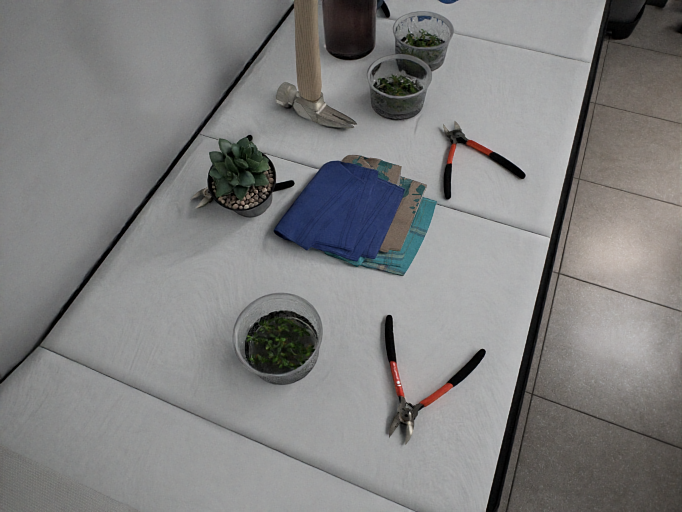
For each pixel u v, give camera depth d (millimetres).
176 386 571
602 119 1810
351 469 519
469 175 718
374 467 520
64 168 587
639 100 1855
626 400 1292
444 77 827
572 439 1247
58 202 594
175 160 787
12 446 516
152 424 542
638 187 1647
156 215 699
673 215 1585
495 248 654
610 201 1621
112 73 610
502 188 704
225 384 571
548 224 670
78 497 345
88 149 612
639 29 2070
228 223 688
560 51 853
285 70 849
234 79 875
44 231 588
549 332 1395
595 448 1235
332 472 518
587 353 1361
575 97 794
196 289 636
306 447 532
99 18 566
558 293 1457
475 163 729
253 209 654
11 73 489
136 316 619
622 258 1510
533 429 1263
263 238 673
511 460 1227
